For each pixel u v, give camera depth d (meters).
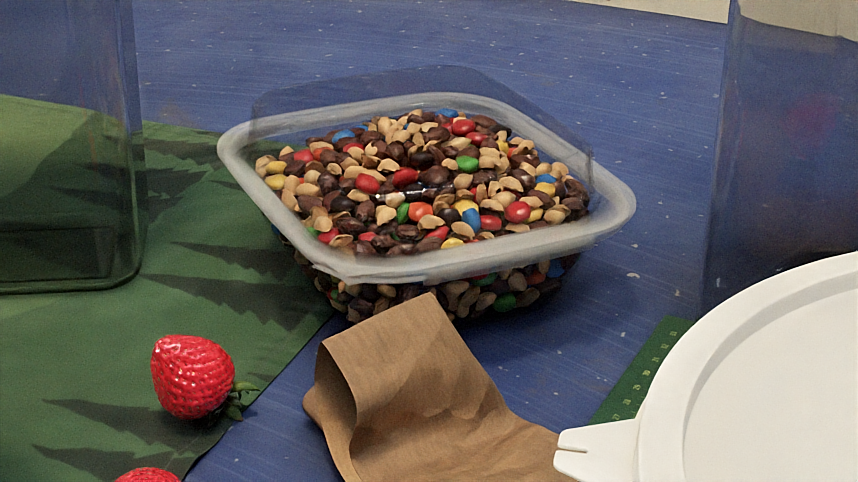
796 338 0.330
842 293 0.350
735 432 0.294
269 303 0.632
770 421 0.298
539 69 0.936
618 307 0.633
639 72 0.933
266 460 0.521
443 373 0.517
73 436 0.532
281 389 0.567
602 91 0.898
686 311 0.630
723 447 0.289
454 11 1.058
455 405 0.525
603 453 0.293
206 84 0.902
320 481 0.510
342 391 0.512
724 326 0.323
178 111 0.857
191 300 0.633
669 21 1.040
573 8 1.069
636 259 0.678
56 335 0.603
